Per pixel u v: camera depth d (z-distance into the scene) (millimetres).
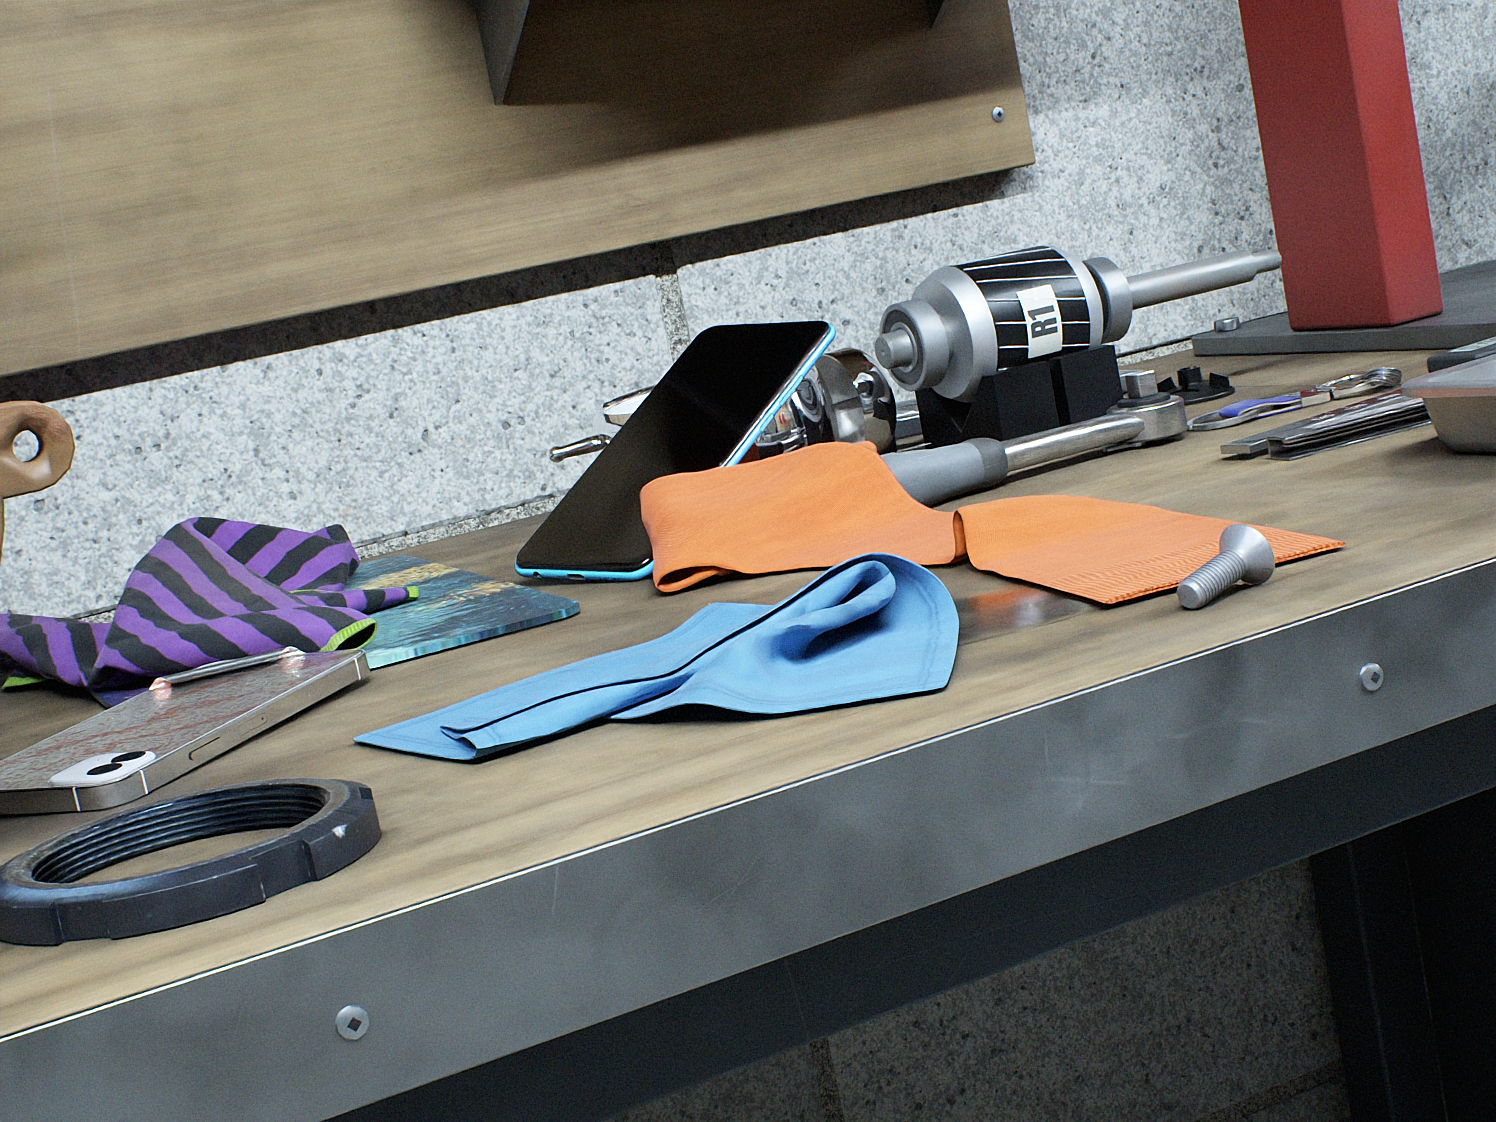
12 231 1095
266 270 1148
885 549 902
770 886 604
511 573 1046
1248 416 1064
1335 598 691
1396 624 690
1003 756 633
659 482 974
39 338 1103
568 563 979
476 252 1194
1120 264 1388
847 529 950
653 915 590
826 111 1277
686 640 799
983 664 694
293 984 550
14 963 578
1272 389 1160
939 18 1296
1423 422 966
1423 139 1483
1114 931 1412
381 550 1204
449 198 1187
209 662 895
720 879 598
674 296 1268
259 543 1029
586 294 1243
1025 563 817
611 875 584
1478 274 1384
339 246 1163
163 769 746
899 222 1322
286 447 1177
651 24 1230
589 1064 623
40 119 1098
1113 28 1377
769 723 673
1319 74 1212
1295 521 818
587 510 1006
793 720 671
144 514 1148
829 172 1280
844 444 975
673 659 742
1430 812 1399
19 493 671
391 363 1199
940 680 675
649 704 712
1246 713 667
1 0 1088
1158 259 1400
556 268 1235
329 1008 555
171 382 1151
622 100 1225
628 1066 628
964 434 1110
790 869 606
